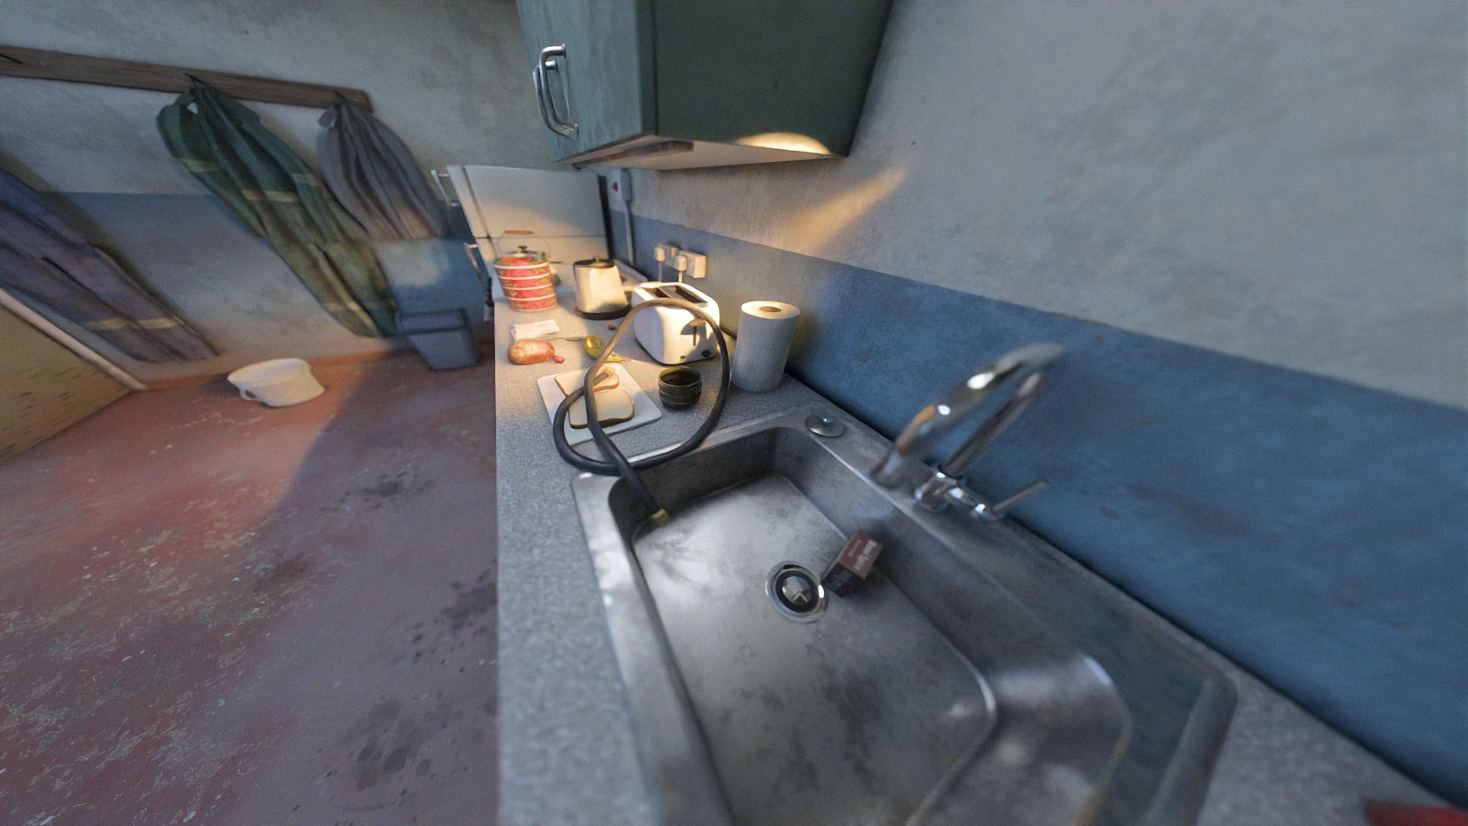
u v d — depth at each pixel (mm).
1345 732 278
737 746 345
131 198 1432
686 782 237
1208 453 298
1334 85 214
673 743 254
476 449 1518
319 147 1496
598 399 629
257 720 742
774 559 524
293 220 1619
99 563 1022
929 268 458
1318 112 220
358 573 1025
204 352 1796
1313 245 234
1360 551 251
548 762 244
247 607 934
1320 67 216
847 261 569
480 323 2393
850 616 457
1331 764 258
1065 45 302
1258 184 244
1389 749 263
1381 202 212
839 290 601
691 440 539
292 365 1783
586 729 260
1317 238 232
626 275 1566
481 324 2400
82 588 960
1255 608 300
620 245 1753
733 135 419
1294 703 297
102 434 1512
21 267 1373
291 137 1520
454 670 831
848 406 664
